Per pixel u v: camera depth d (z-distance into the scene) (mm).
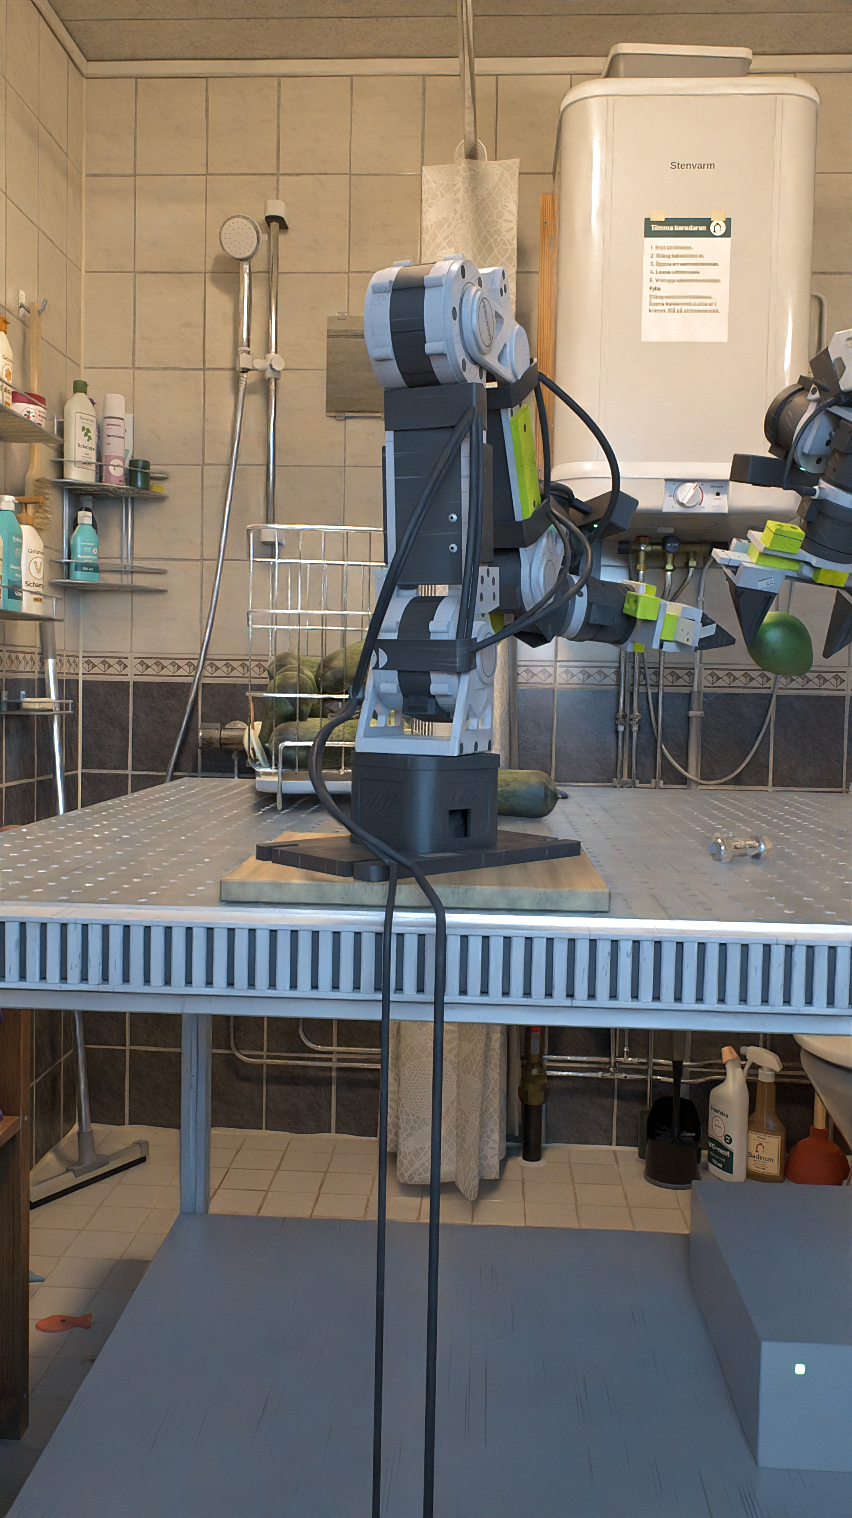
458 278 789
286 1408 1244
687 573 2497
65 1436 1190
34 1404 1619
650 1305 1468
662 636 1049
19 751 2263
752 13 2289
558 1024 732
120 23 2367
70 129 2450
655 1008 688
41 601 2106
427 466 835
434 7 2288
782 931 701
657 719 2483
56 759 2334
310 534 2538
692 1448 1192
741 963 688
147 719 2577
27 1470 1483
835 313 2455
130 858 917
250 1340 1371
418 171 2489
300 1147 2538
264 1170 2414
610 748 2524
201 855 941
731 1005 686
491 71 2460
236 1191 2312
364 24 2352
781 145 2027
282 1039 2594
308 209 2506
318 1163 2455
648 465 2062
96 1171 2332
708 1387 1297
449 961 693
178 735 2481
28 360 2261
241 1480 1130
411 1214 2227
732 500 2061
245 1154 2495
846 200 2443
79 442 2391
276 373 2460
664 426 2060
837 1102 1920
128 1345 1355
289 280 2515
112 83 2516
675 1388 1294
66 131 2429
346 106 2491
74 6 2310
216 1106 2610
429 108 2482
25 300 2241
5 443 2166
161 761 2580
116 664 2575
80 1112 2321
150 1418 1222
